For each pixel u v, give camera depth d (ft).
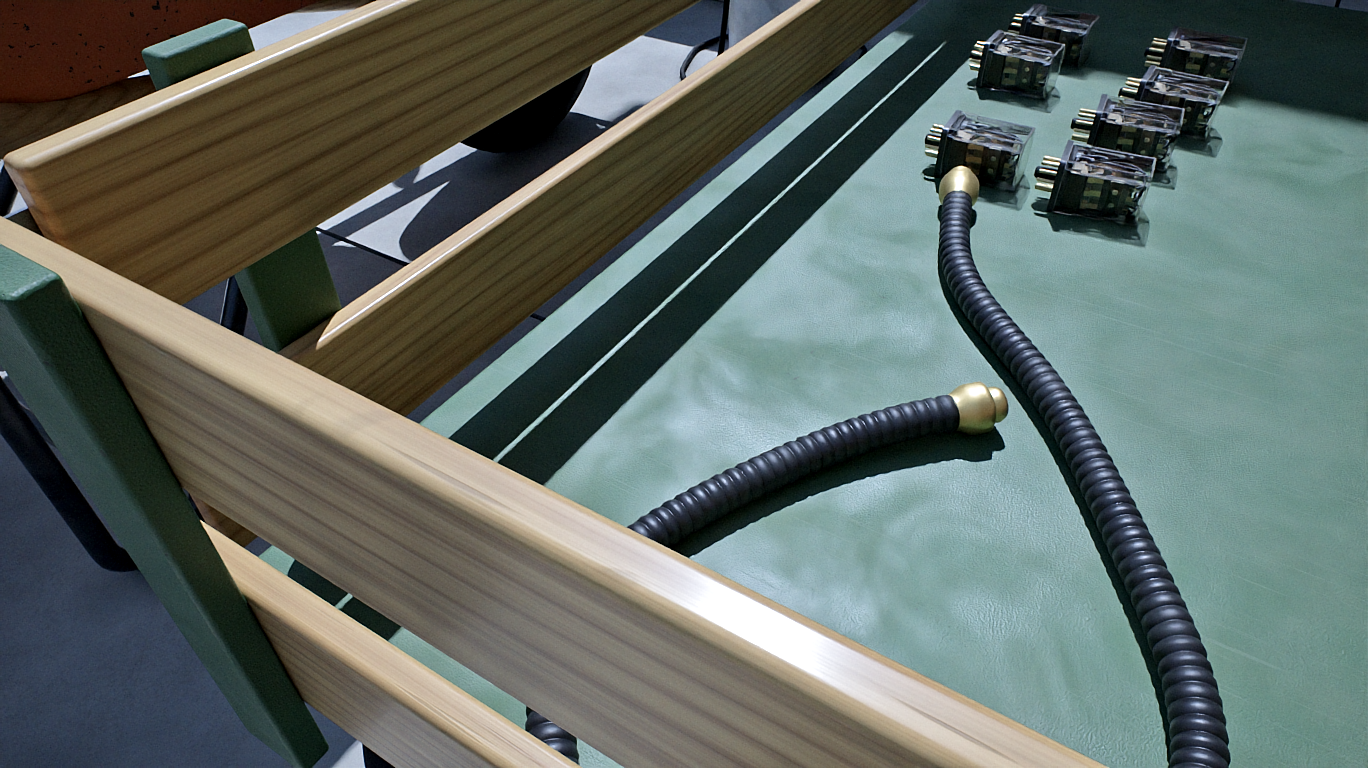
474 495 0.500
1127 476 1.359
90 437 0.690
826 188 2.011
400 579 0.611
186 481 0.758
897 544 1.276
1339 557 1.240
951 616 1.187
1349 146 2.088
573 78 4.724
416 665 0.814
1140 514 1.241
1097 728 1.068
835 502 1.337
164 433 0.714
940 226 1.803
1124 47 2.542
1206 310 1.651
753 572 1.248
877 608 1.199
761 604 0.442
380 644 0.830
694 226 1.909
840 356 1.583
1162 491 1.335
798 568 1.250
